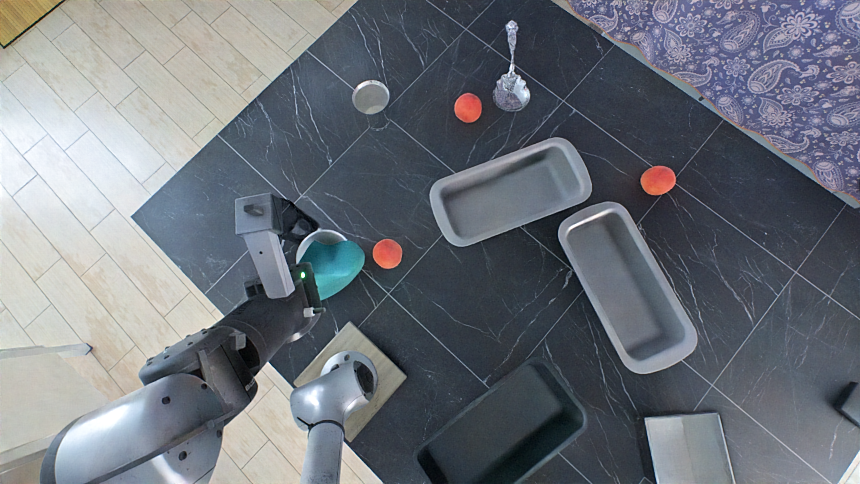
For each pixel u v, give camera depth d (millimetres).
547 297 658
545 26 767
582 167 638
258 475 1458
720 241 665
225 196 723
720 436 541
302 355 657
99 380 1557
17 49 1906
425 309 663
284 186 721
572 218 622
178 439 204
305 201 714
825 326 629
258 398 1515
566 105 730
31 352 1343
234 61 1837
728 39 614
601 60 746
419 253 684
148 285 1629
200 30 1881
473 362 642
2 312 1633
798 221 666
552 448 557
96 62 1870
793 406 607
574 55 751
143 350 1574
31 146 1791
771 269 652
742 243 663
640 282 641
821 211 668
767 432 601
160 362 258
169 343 1575
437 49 767
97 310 1616
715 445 550
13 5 1958
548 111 729
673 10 640
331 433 435
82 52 1885
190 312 1597
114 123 1796
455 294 666
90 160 1762
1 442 1011
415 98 747
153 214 722
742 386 616
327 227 701
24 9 1950
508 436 615
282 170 728
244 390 288
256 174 729
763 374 619
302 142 738
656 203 684
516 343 645
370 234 695
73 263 1664
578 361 635
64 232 1695
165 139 1767
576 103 730
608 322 587
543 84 741
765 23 561
